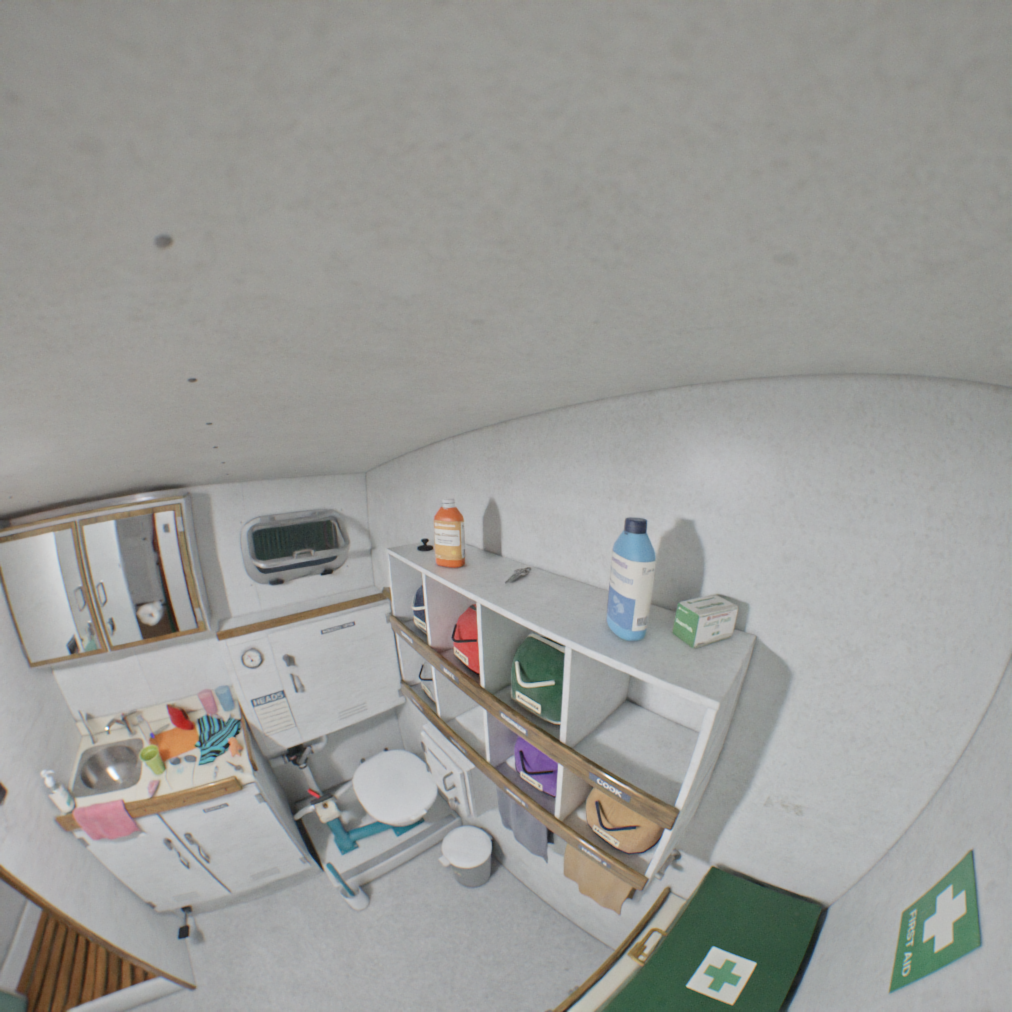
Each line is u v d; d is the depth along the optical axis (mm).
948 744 258
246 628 1003
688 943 349
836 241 120
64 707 408
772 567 454
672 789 438
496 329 292
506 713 589
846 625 385
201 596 902
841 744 385
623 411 585
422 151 88
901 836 279
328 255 145
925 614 305
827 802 392
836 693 395
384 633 1442
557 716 573
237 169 58
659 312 258
